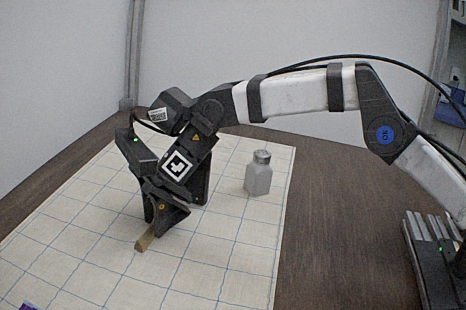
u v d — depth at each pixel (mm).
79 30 812
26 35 607
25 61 631
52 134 805
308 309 500
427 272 517
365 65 473
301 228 695
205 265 570
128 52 1115
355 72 424
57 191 693
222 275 553
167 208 585
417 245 590
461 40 1890
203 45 1100
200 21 1068
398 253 638
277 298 519
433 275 509
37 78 692
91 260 534
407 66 432
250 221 698
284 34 1036
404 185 916
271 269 578
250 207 743
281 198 788
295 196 805
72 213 637
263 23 1034
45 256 516
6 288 424
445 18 856
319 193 829
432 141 404
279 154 997
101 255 550
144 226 640
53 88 767
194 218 685
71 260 523
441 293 465
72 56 815
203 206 726
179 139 576
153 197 559
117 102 1148
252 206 747
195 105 577
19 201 636
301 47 1042
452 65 1989
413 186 916
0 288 418
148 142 967
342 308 503
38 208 628
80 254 541
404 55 975
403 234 700
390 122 431
